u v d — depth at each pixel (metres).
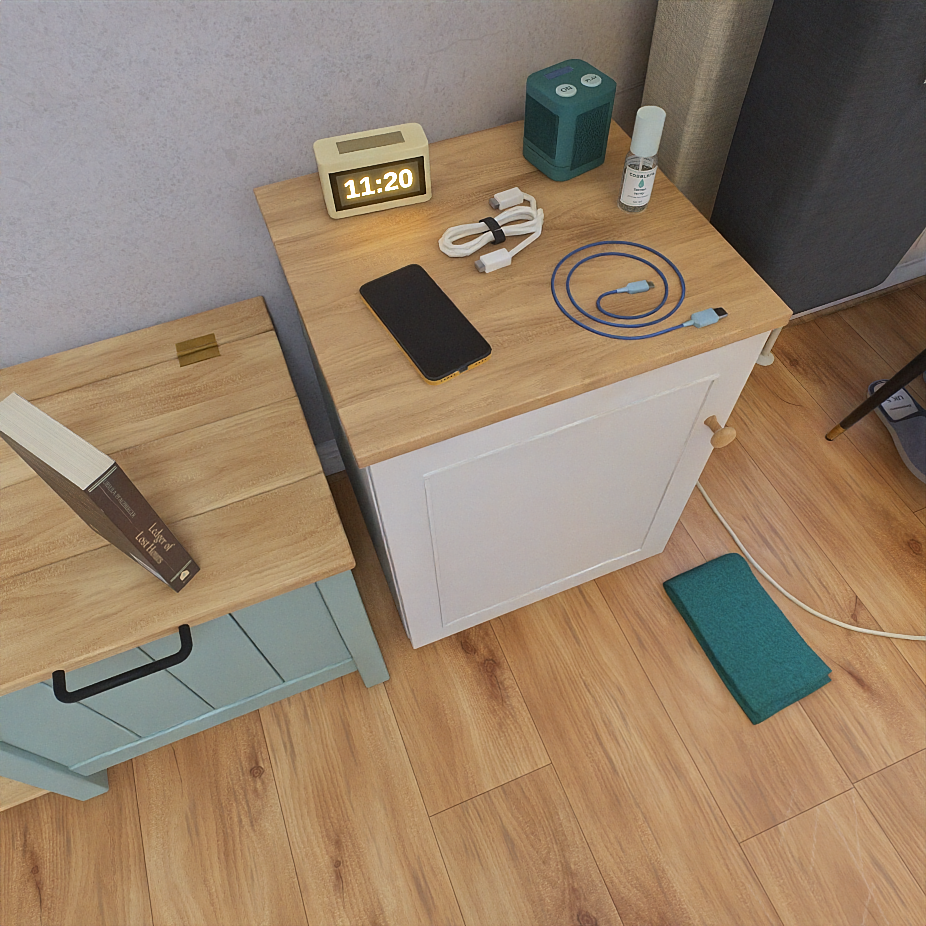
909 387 1.407
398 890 0.956
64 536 0.735
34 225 0.765
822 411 1.380
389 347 0.667
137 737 0.945
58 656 0.664
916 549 1.213
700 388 0.740
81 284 0.841
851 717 1.064
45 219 0.765
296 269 0.730
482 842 0.985
